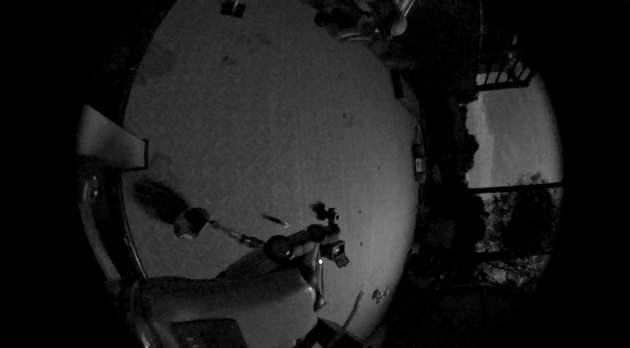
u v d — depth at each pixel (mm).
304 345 376
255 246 290
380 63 849
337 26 79
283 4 324
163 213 180
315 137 431
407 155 1058
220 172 264
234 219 280
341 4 407
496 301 492
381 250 747
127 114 114
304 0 379
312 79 424
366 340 824
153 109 156
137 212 140
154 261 149
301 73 395
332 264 477
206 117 238
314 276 86
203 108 231
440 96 1281
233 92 272
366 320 733
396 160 870
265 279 71
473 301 731
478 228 3073
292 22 360
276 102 346
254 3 252
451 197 4386
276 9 310
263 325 54
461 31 341
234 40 248
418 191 1351
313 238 114
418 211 1394
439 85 1061
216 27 205
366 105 640
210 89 235
